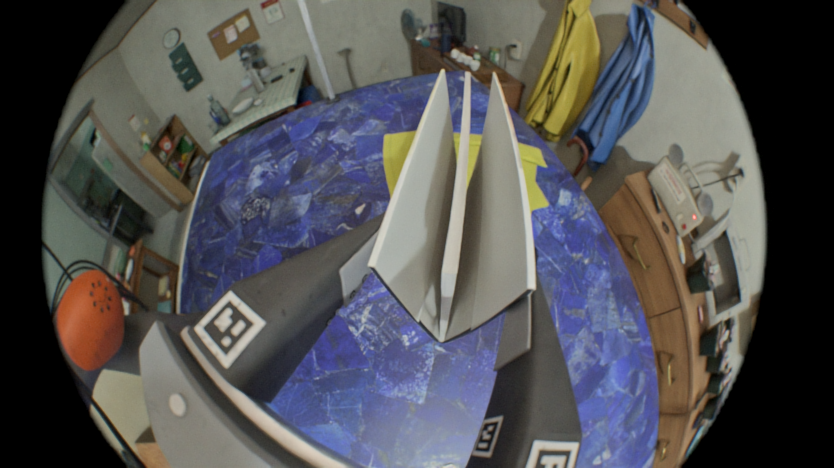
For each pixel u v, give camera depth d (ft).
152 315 0.798
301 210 1.824
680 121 0.822
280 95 4.115
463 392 1.104
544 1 1.735
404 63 7.242
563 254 1.423
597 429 0.738
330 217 1.758
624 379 0.869
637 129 1.576
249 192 2.027
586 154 2.088
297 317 0.175
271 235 1.741
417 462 0.892
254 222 1.830
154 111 4.143
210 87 5.094
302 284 0.192
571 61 1.887
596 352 1.049
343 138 2.211
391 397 1.130
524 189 0.290
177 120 5.186
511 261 0.293
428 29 6.046
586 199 1.614
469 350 1.224
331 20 4.964
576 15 1.250
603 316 1.156
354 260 0.241
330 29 5.264
